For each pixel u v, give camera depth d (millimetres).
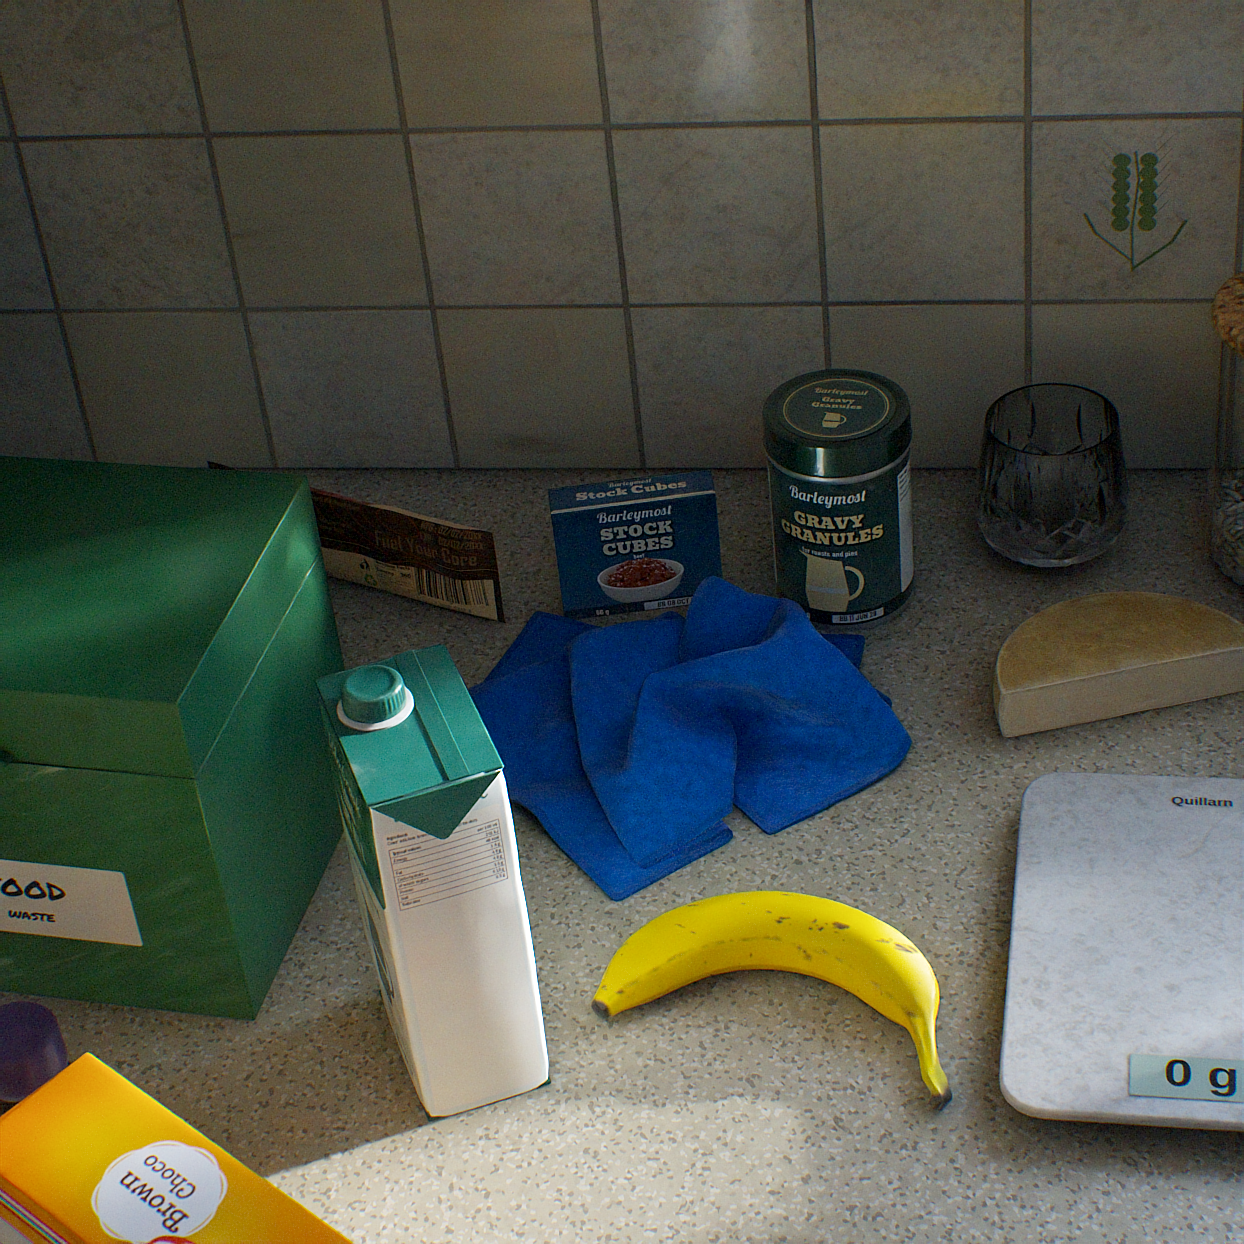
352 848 1167
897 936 1218
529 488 1578
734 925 1228
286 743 1265
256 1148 1190
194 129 1481
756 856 1310
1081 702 1356
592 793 1347
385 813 1083
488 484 1585
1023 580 1464
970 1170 1143
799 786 1344
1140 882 1245
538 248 1497
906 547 1434
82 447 1626
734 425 1552
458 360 1550
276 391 1581
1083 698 1355
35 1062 1111
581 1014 1237
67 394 1603
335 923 1300
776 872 1300
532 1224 1142
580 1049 1219
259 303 1545
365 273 1523
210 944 1226
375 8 1421
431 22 1422
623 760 1349
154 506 1257
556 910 1293
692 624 1400
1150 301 1468
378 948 1183
